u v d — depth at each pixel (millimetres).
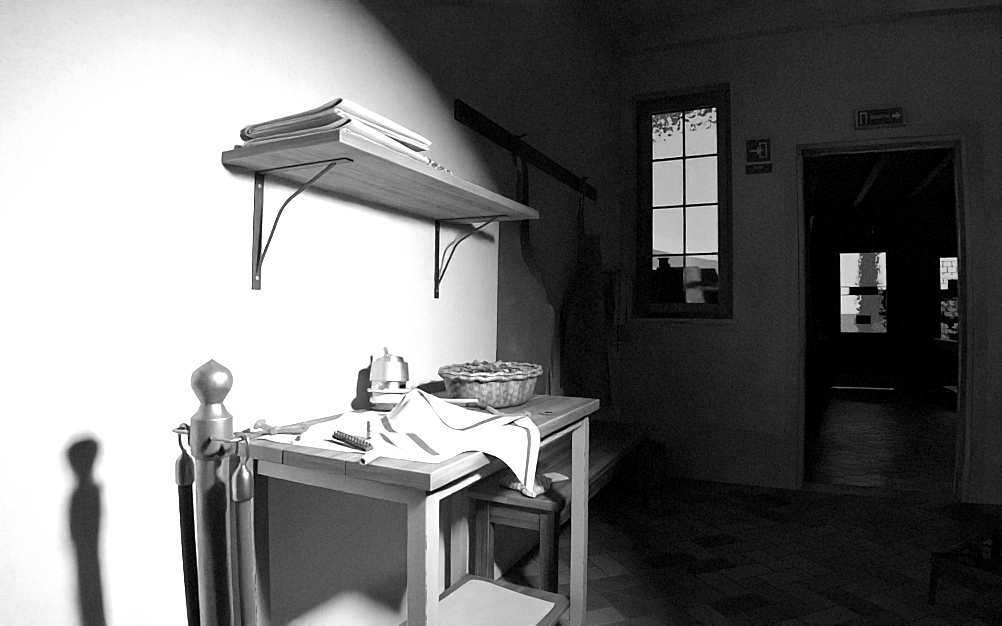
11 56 807
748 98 3638
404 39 1748
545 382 2287
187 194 1106
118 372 980
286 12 1324
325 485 1067
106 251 962
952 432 4952
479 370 1612
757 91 3614
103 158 953
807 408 3620
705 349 3717
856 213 8306
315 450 1067
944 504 3029
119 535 968
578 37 3217
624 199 3977
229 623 824
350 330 1531
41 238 863
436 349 1903
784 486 3475
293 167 1202
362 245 1575
